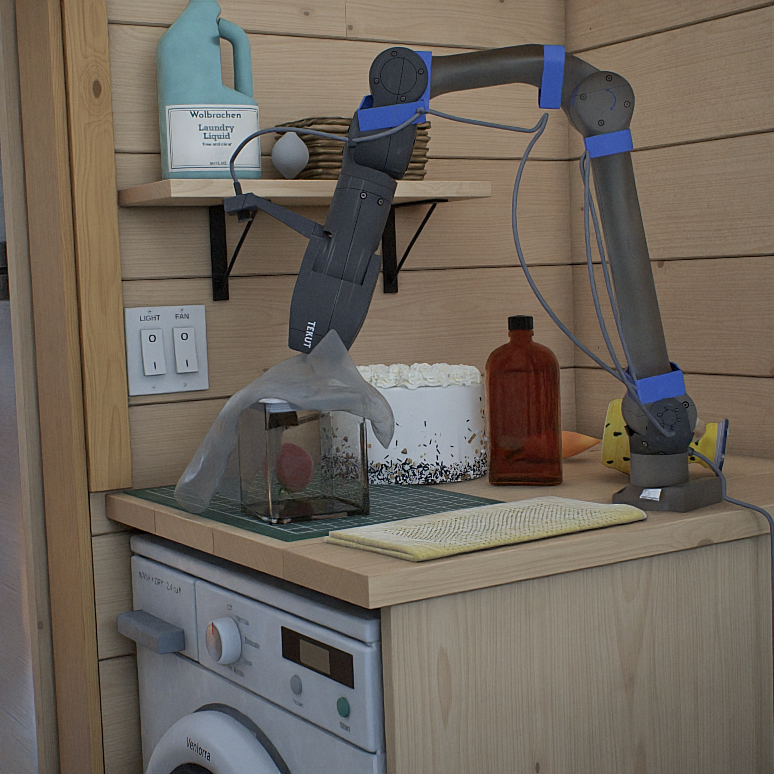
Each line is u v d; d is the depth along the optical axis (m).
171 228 1.818
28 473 1.871
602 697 1.405
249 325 1.886
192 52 1.690
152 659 1.752
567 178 2.177
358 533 1.371
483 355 2.104
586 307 2.168
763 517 1.504
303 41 1.911
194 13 1.704
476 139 2.078
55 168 1.731
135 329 1.790
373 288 1.509
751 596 1.517
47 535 1.869
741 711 1.517
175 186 1.634
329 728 1.357
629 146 1.488
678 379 1.484
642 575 1.427
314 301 1.486
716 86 1.902
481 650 1.318
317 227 1.534
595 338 2.155
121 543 1.800
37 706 1.915
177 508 1.634
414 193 1.817
